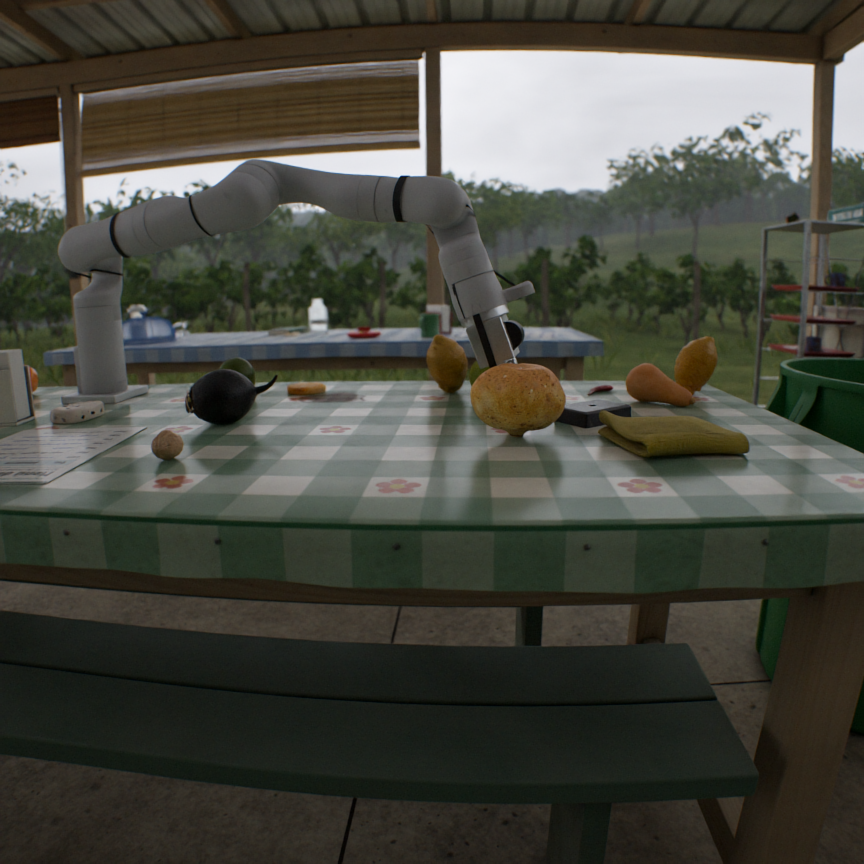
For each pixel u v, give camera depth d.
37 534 0.521
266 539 0.508
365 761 0.614
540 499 0.548
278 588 0.596
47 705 0.671
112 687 0.718
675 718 0.665
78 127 3.314
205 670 0.770
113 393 1.095
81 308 1.054
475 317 0.840
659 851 0.911
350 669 0.785
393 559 0.504
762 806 0.637
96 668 0.756
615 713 0.683
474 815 1.013
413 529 0.501
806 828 0.614
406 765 0.608
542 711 0.694
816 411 1.141
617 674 0.760
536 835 0.963
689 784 0.571
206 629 1.644
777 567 0.488
